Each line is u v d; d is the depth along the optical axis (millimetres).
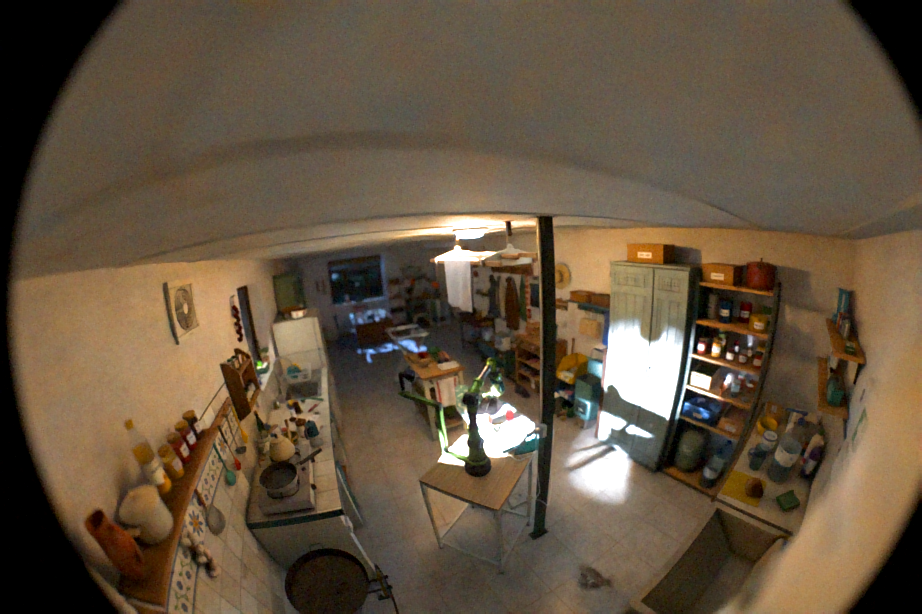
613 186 565
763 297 1649
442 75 161
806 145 152
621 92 178
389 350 6453
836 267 1015
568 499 2191
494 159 373
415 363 3409
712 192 538
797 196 371
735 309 1901
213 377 1218
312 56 107
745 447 1277
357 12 82
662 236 2461
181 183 188
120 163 88
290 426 1957
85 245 159
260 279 2719
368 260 7526
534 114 238
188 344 989
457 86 179
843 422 600
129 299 524
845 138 91
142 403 509
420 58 136
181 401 803
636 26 94
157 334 709
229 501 886
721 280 1721
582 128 269
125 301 497
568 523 1919
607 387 2749
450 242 6481
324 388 2673
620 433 2636
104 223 146
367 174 403
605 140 302
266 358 2653
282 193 399
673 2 65
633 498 2035
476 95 197
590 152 356
